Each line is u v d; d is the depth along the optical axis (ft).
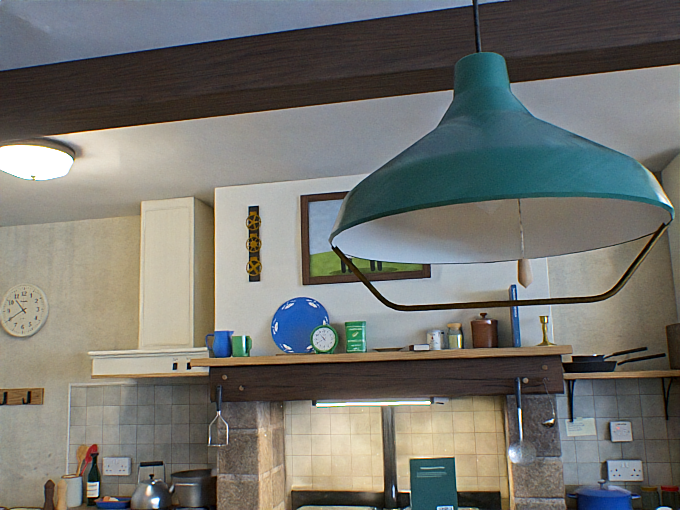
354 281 9.493
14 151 7.830
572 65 5.290
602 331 9.993
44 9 5.126
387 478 9.905
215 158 8.881
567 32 5.062
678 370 8.912
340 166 9.416
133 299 11.700
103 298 11.828
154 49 5.813
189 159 8.889
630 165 1.998
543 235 2.901
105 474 11.150
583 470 9.715
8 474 11.682
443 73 5.365
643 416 9.660
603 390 9.829
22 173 8.143
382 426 10.065
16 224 12.347
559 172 1.874
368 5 5.222
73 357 11.773
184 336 10.407
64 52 5.827
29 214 11.616
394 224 2.882
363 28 5.424
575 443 9.796
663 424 9.588
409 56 5.301
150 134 7.904
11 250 12.389
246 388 9.519
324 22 5.459
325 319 9.473
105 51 5.833
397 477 9.977
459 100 2.436
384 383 9.120
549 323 8.914
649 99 7.312
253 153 8.724
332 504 10.277
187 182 9.978
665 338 9.794
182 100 5.735
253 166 9.284
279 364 9.497
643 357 9.262
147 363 9.903
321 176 9.887
